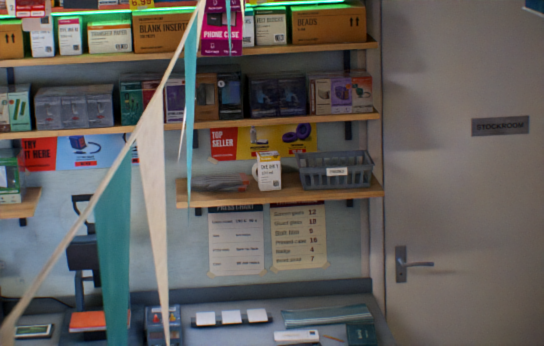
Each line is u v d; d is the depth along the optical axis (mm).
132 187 4406
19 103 4101
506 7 4354
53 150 4354
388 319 4590
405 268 4544
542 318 4631
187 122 929
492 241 4549
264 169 4185
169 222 4445
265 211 4460
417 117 4422
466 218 4522
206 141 4387
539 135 4469
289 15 4248
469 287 4583
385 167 4457
